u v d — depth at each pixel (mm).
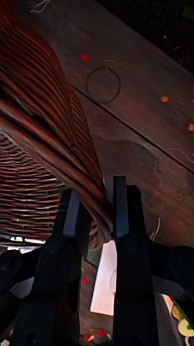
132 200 104
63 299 70
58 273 76
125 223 89
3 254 85
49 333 58
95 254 489
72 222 94
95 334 524
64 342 62
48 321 61
